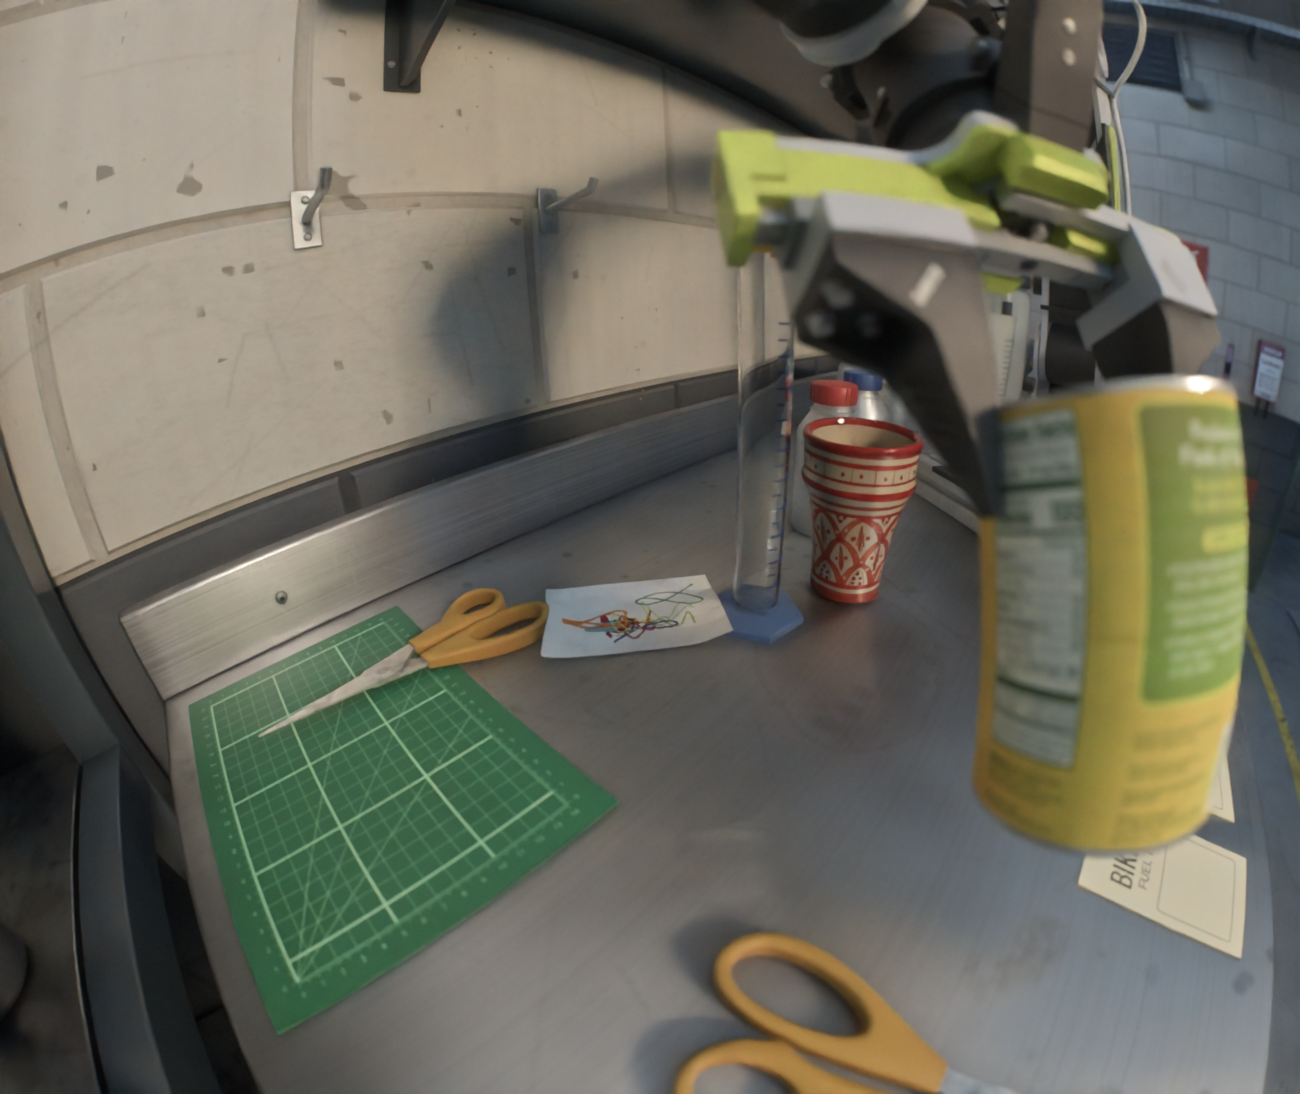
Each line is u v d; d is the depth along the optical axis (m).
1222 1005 0.061
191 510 0.268
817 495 0.316
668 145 0.484
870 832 0.187
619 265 0.491
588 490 0.513
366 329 0.332
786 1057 0.102
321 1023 0.109
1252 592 1.609
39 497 0.177
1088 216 0.095
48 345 0.160
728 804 0.210
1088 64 0.064
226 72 0.173
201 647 0.269
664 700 0.273
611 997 0.134
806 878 0.172
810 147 0.106
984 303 0.092
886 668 0.282
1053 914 0.131
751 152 0.104
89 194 0.144
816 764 0.225
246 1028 0.097
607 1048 0.116
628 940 0.154
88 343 0.181
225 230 0.228
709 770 0.228
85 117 0.116
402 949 0.142
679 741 0.246
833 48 0.111
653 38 0.369
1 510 0.137
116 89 0.122
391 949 0.141
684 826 0.201
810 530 0.436
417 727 0.251
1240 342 1.345
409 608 0.362
